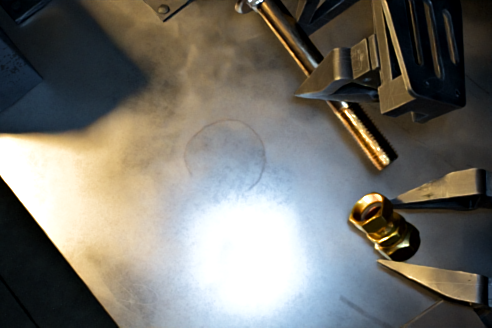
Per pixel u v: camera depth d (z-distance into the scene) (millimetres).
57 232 432
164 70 469
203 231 434
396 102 220
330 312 419
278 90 465
